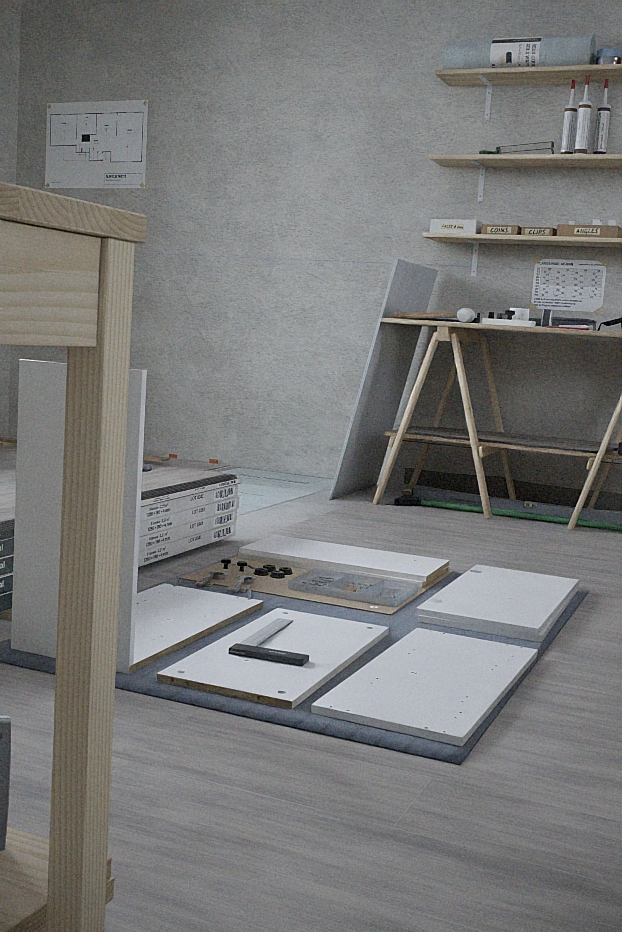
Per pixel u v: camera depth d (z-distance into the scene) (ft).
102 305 2.138
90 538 2.201
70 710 2.262
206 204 16.664
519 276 14.875
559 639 8.205
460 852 4.691
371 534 11.970
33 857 2.675
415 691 6.569
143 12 16.782
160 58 16.741
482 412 15.259
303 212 16.044
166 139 16.832
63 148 17.589
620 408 12.730
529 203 14.729
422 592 9.311
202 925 3.988
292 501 13.880
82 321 2.094
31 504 6.864
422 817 5.008
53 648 6.903
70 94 17.443
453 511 13.951
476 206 15.018
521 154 14.036
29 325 1.944
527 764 5.724
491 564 10.796
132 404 6.496
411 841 4.763
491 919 4.164
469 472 15.416
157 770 5.330
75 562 2.222
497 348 15.089
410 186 15.363
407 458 15.763
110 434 2.200
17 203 1.841
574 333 12.733
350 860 4.554
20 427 6.840
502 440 13.539
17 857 2.668
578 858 4.709
